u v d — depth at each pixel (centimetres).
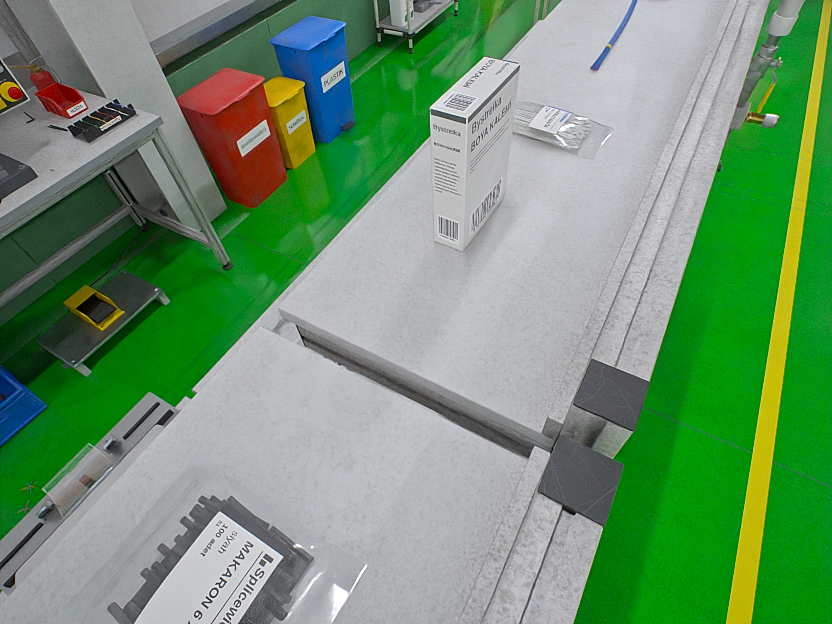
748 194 264.8
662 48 73.2
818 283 223.8
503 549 28.8
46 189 160.4
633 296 36.4
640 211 46.5
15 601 31.3
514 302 44.2
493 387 38.9
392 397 38.9
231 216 278.8
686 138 48.5
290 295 46.4
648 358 33.0
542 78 69.6
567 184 54.4
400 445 36.3
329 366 41.1
